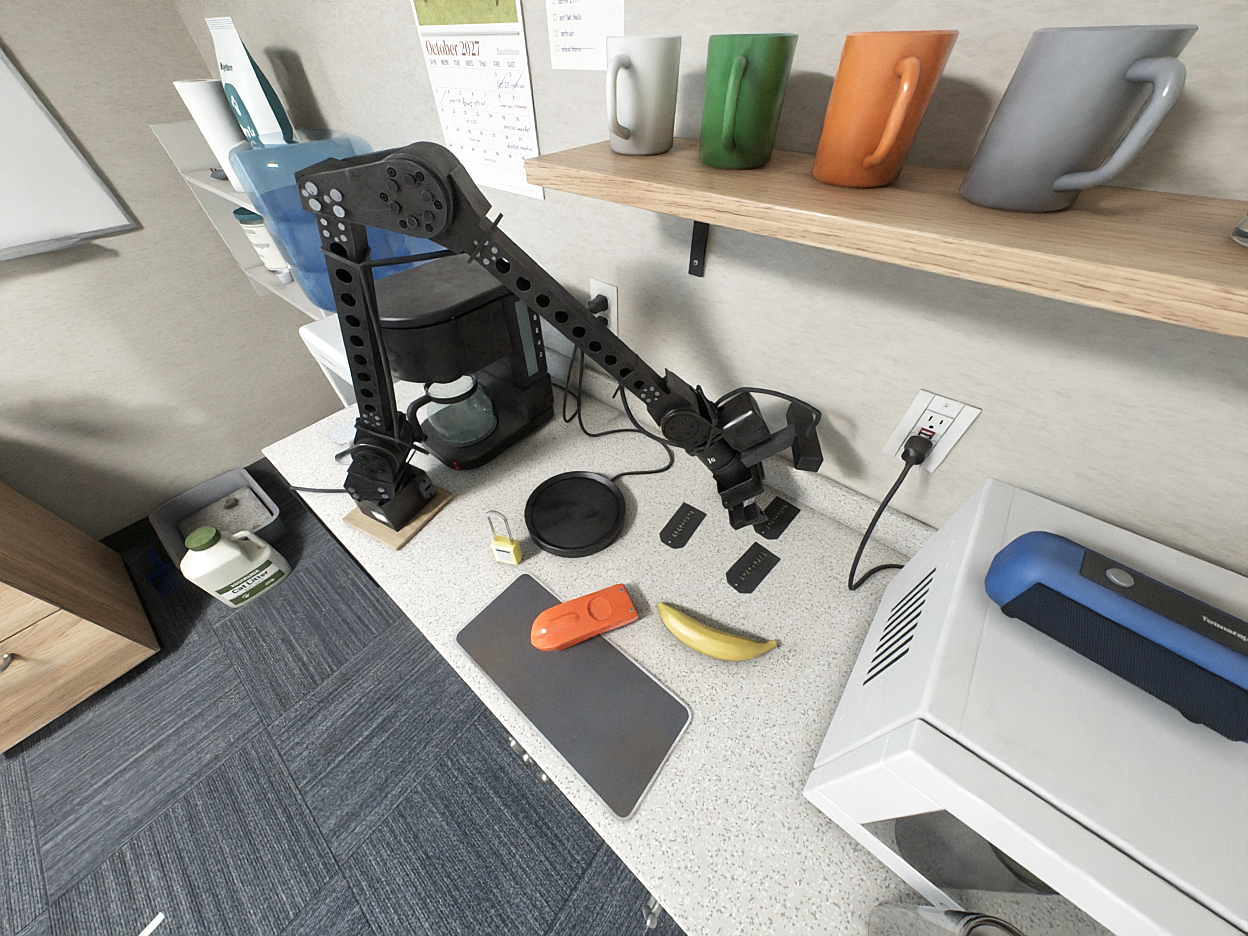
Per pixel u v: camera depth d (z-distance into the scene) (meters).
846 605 0.634
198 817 1.178
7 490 1.395
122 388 1.568
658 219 0.657
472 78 0.728
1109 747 0.291
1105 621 0.295
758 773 0.493
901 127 0.338
